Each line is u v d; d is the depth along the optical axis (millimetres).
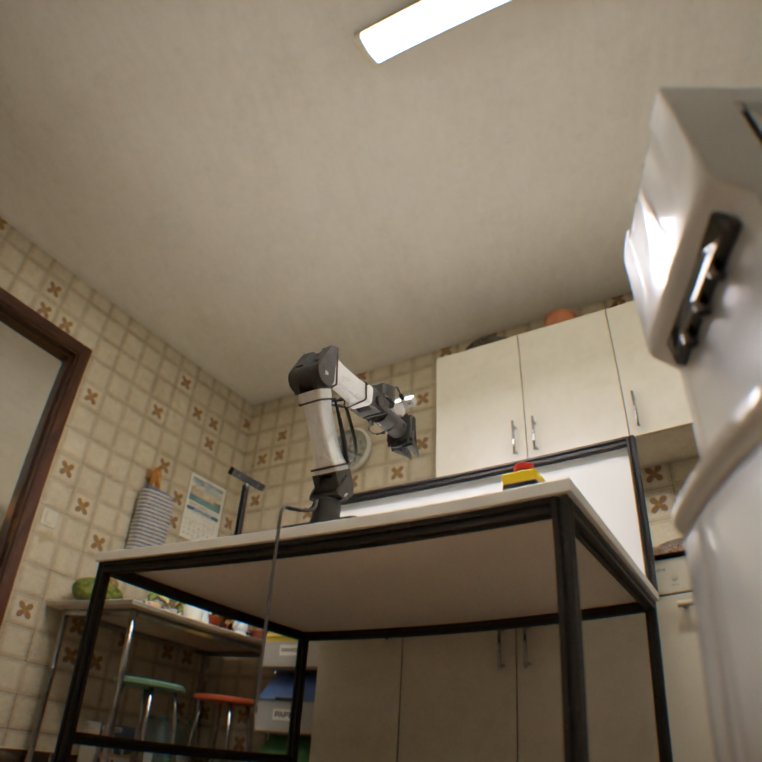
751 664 422
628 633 1803
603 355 2688
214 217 2919
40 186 2759
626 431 2438
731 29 1947
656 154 698
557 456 2126
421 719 2000
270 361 3922
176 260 3182
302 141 2536
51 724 2437
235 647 3016
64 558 2781
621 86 2205
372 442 3612
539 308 3354
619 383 2571
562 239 2917
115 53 2182
